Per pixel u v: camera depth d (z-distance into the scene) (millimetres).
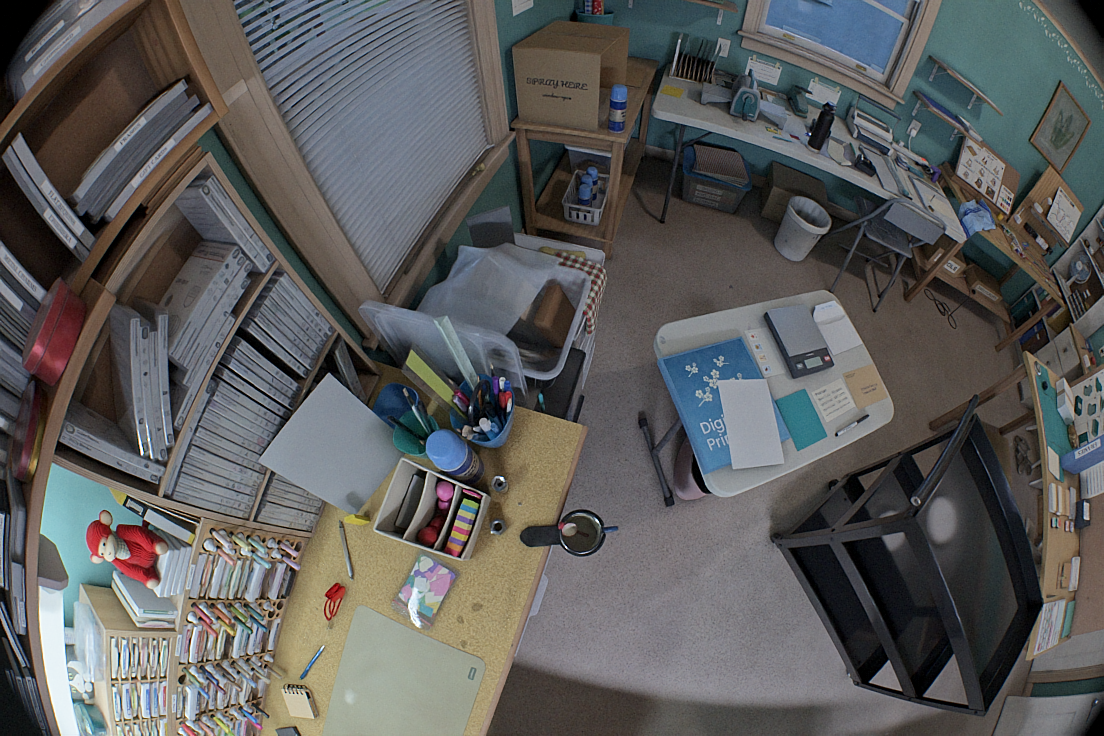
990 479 670
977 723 614
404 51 718
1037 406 740
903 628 789
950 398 1603
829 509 1321
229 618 412
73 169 145
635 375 1709
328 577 673
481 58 1010
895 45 1054
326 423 627
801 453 819
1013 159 1002
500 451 801
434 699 569
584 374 1628
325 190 708
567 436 814
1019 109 714
